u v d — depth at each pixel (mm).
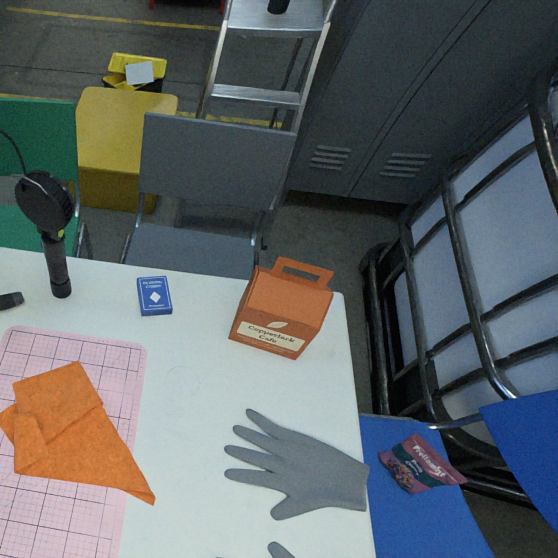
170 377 807
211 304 895
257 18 1444
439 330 1297
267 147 1133
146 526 676
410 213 1614
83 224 1446
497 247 1167
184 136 1159
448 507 969
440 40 1460
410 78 1533
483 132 1668
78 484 705
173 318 876
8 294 868
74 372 801
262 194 1240
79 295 905
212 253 1348
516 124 1274
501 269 1136
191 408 776
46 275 932
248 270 1313
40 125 1214
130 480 700
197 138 1155
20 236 1380
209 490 704
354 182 1892
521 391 1031
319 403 783
